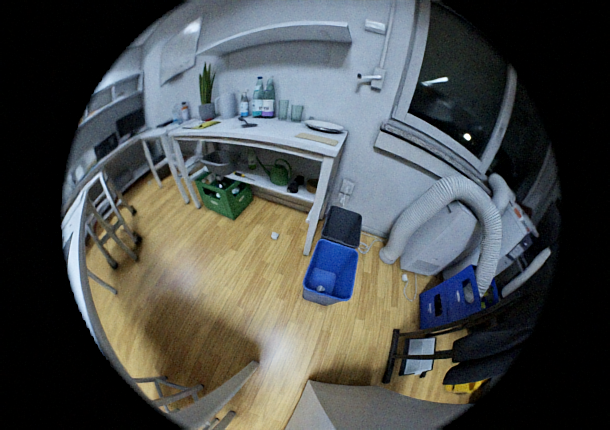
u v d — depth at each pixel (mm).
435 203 626
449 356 210
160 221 946
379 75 467
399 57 359
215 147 1088
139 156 1258
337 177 1016
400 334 599
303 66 550
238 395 290
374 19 213
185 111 833
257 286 813
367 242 1195
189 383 220
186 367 299
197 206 1122
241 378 247
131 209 831
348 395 273
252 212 1238
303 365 514
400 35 245
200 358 388
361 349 599
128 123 658
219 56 497
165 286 608
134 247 667
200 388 217
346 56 454
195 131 546
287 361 521
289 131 569
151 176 1398
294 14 264
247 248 988
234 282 796
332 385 383
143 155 1342
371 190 996
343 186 998
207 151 1191
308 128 656
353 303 819
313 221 753
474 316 225
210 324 567
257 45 454
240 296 743
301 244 1092
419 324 694
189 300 620
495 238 351
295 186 905
